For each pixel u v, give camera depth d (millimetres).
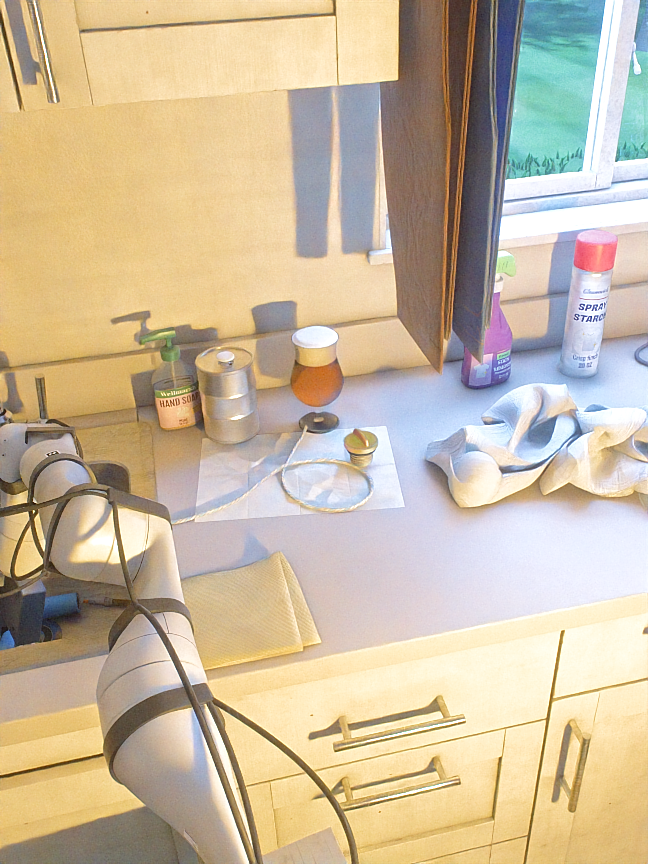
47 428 1083
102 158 1236
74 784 1019
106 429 1387
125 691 674
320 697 1035
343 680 1028
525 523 1161
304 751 1085
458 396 1441
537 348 1568
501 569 1087
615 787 1319
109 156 1236
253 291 1401
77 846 1096
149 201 1284
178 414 1366
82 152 1225
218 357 1281
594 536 1134
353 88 1262
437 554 1115
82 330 1371
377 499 1215
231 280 1382
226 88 918
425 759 1154
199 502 1223
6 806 1012
